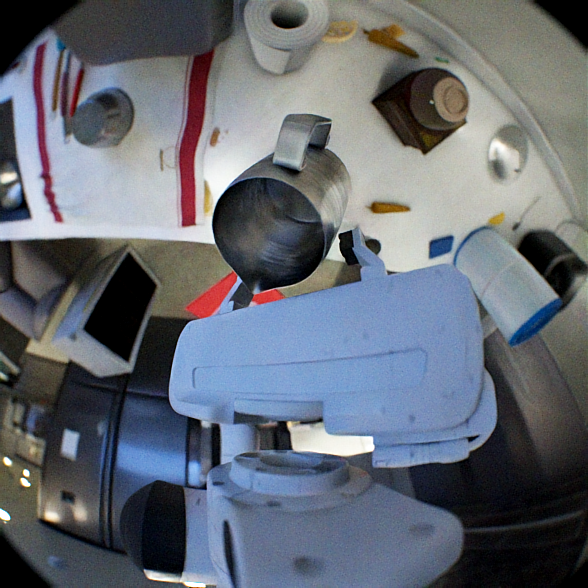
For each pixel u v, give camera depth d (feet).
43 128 0.563
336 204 0.419
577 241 1.839
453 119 0.770
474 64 0.675
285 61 0.631
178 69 0.738
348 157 1.420
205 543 0.292
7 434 3.941
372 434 0.257
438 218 1.893
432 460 0.233
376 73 0.930
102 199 1.231
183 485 3.550
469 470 3.291
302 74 0.932
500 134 1.151
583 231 1.694
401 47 0.721
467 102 0.658
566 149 0.775
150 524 0.272
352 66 0.896
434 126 0.877
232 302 0.520
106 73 0.549
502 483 2.424
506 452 2.644
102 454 3.172
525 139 1.124
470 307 0.256
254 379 0.382
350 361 0.318
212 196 1.502
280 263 0.570
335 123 1.217
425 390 0.245
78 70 0.392
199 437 4.491
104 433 3.534
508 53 0.375
